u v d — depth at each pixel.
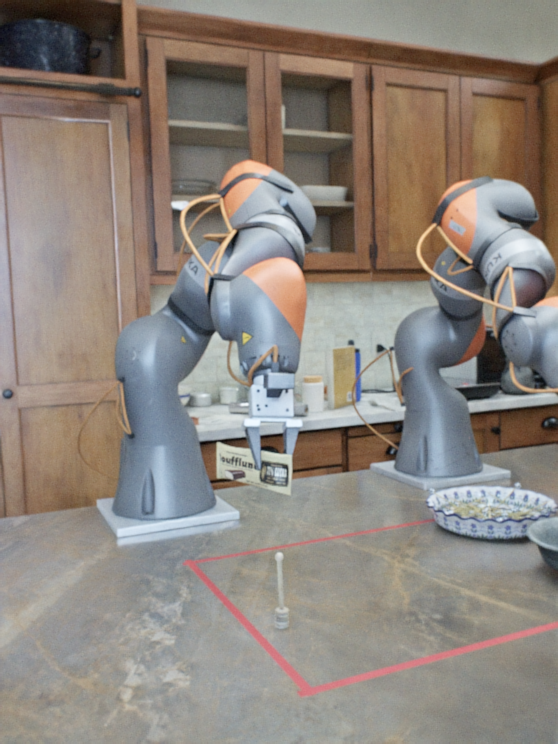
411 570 1.258
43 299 2.281
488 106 3.006
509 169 3.073
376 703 0.839
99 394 2.365
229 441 2.306
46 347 2.295
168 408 1.567
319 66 2.669
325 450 2.451
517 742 0.755
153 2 2.729
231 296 1.169
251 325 1.153
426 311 1.891
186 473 1.595
